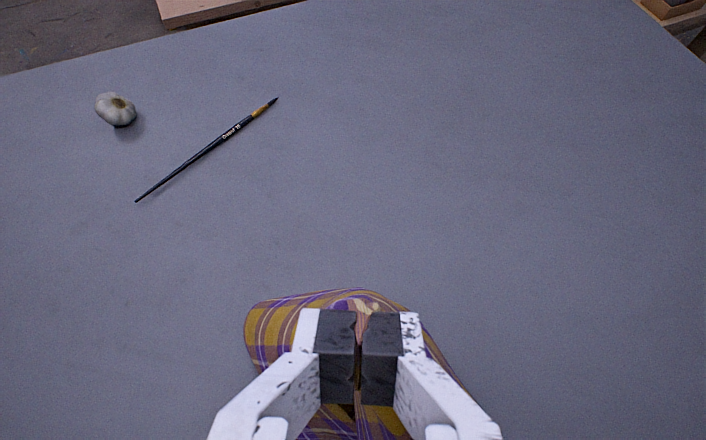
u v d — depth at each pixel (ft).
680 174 1.696
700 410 1.274
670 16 2.778
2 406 1.260
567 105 1.871
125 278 1.459
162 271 1.473
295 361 0.278
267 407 0.244
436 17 2.157
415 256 1.510
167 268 1.478
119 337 1.362
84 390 1.284
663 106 1.874
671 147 1.762
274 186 1.649
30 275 1.461
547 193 1.645
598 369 1.328
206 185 1.648
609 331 1.387
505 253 1.519
